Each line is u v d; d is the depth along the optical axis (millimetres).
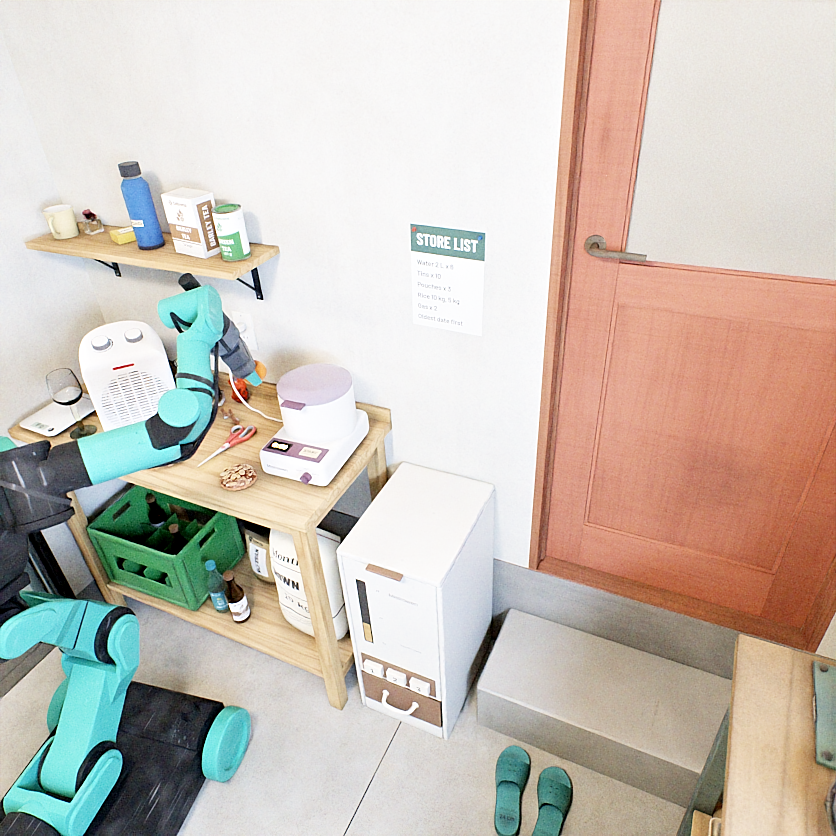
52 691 2171
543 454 1718
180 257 1681
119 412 1793
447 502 1789
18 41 1728
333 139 1487
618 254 1356
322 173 1547
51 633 1424
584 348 1570
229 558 2339
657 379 1543
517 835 1735
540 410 1646
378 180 1494
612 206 1364
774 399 1448
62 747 1625
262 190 1648
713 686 1843
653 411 1594
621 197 1346
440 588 1565
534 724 1859
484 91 1289
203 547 2175
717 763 1426
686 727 1749
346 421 1672
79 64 1683
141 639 2327
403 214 1513
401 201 1497
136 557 2169
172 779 1737
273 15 1390
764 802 1028
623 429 1658
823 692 1165
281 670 2191
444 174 1417
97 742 1650
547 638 2005
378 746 1956
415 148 1414
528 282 1470
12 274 1900
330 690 2012
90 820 1585
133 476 1769
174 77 1580
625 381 1582
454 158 1388
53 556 2233
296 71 1436
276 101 1497
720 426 1539
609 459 1727
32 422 1943
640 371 1551
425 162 1421
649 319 1472
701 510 1689
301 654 2051
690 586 1830
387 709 2013
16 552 1273
